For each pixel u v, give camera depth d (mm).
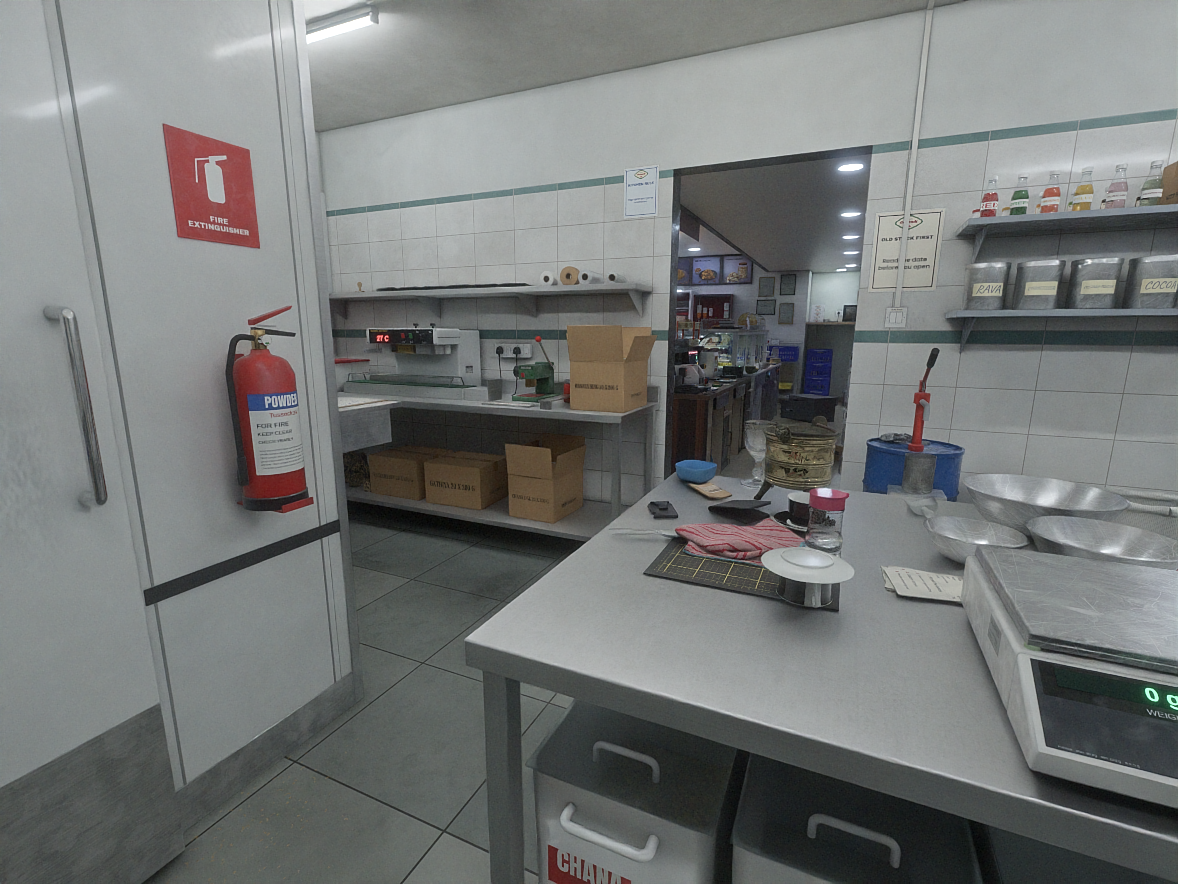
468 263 3592
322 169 3963
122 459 1221
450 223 3595
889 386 2709
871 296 2673
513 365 3586
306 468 1646
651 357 3188
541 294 3373
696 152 2889
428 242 3693
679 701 614
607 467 3432
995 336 2497
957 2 2347
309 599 1696
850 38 2526
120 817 1206
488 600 2627
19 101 969
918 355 2635
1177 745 474
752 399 5969
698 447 4288
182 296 1302
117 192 1172
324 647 1762
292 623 1649
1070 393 2421
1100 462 2420
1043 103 2290
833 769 553
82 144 1112
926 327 2601
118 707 1186
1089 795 488
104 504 1083
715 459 4983
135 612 1200
